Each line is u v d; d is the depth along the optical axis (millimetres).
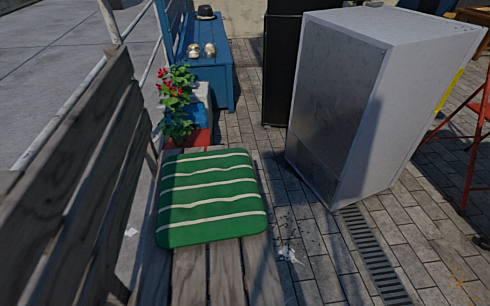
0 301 272
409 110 982
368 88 851
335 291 1022
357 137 964
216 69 1804
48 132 629
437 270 1085
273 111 1770
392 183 1396
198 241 692
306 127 1274
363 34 809
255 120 1975
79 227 428
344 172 1096
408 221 1272
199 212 744
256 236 737
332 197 1234
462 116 2011
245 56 3031
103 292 485
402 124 1029
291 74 1567
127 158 692
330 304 986
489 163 1595
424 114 1052
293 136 1421
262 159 1629
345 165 1077
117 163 605
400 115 978
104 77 580
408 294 1009
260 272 658
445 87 985
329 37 950
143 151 811
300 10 1322
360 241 1185
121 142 641
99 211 499
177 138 1188
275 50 1482
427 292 1019
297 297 1006
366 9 1082
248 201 778
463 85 2428
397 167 1285
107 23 1098
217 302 604
